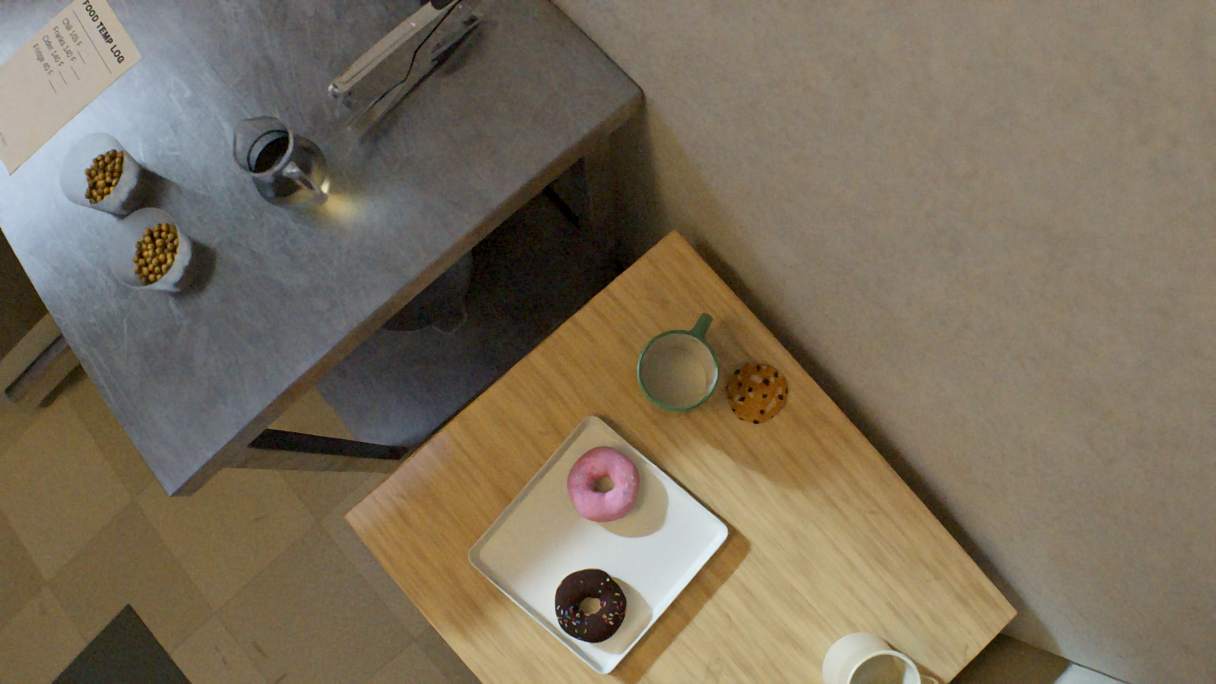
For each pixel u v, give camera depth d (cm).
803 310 88.5
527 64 79.8
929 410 77.7
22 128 79.6
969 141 42.9
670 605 89.2
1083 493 60.7
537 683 88.0
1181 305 36.7
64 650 156.8
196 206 77.9
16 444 163.9
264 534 161.0
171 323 76.1
